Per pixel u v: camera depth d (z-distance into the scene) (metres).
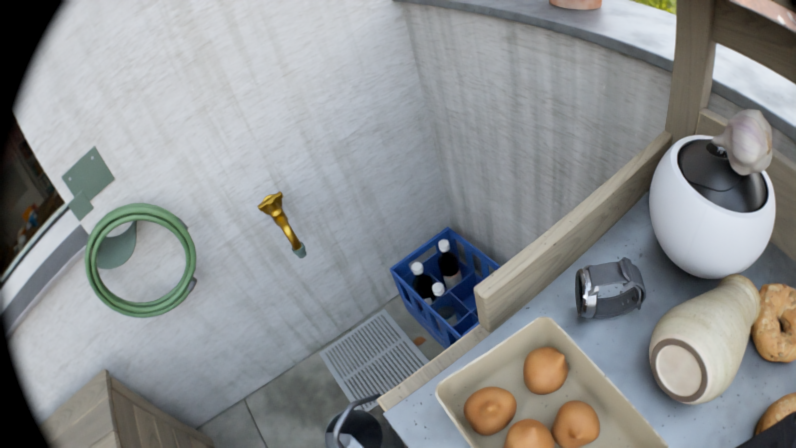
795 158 0.313
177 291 0.833
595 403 0.292
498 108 0.835
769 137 0.223
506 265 0.340
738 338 0.219
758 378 0.253
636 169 0.391
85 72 0.497
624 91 0.530
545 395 0.310
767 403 0.232
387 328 1.394
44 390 0.677
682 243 0.302
